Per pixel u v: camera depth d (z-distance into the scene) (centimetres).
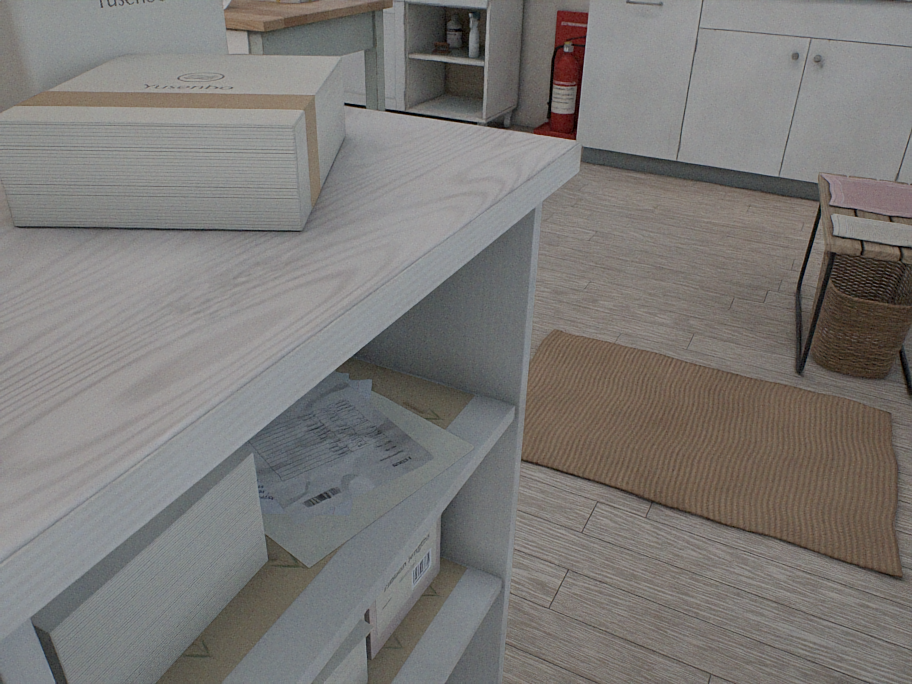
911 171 303.0
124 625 47.3
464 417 78.8
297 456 72.4
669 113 336.9
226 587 56.7
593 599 139.0
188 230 47.5
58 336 35.9
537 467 171.2
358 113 73.8
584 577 143.5
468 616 88.8
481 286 76.4
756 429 184.0
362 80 412.5
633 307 239.5
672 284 254.5
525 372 79.5
